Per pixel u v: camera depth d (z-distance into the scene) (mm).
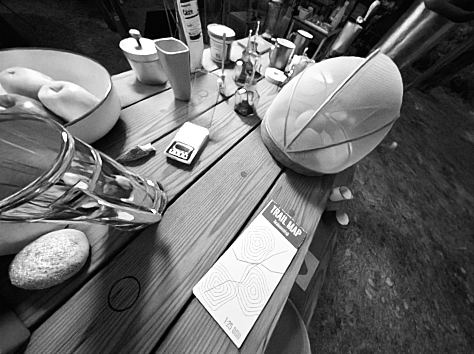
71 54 200
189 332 145
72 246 139
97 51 1425
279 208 229
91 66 211
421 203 1430
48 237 135
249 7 1776
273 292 178
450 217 1431
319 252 523
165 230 185
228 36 348
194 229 193
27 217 67
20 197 57
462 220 1455
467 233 1378
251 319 157
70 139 74
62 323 129
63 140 70
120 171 116
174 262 171
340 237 1043
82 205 73
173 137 254
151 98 286
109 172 101
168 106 286
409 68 4199
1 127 74
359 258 999
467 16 217
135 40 262
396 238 1150
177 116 278
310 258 505
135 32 235
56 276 126
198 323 150
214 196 220
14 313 124
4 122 73
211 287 164
